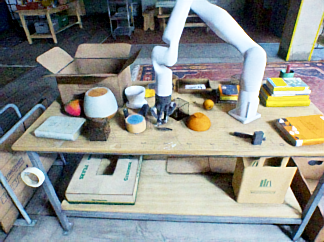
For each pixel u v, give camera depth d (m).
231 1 7.434
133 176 1.372
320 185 1.056
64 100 1.258
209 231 1.377
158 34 5.710
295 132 0.960
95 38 5.584
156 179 1.467
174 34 0.886
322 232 1.200
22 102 2.869
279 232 1.355
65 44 5.205
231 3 7.466
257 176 1.173
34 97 2.978
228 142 0.970
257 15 6.207
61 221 1.347
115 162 1.610
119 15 5.386
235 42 0.985
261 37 5.194
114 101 1.119
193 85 1.436
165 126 1.085
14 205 1.426
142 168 1.554
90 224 1.438
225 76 3.356
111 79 1.157
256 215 1.230
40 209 1.540
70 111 1.140
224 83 1.470
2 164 1.266
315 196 1.094
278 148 0.927
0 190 1.273
